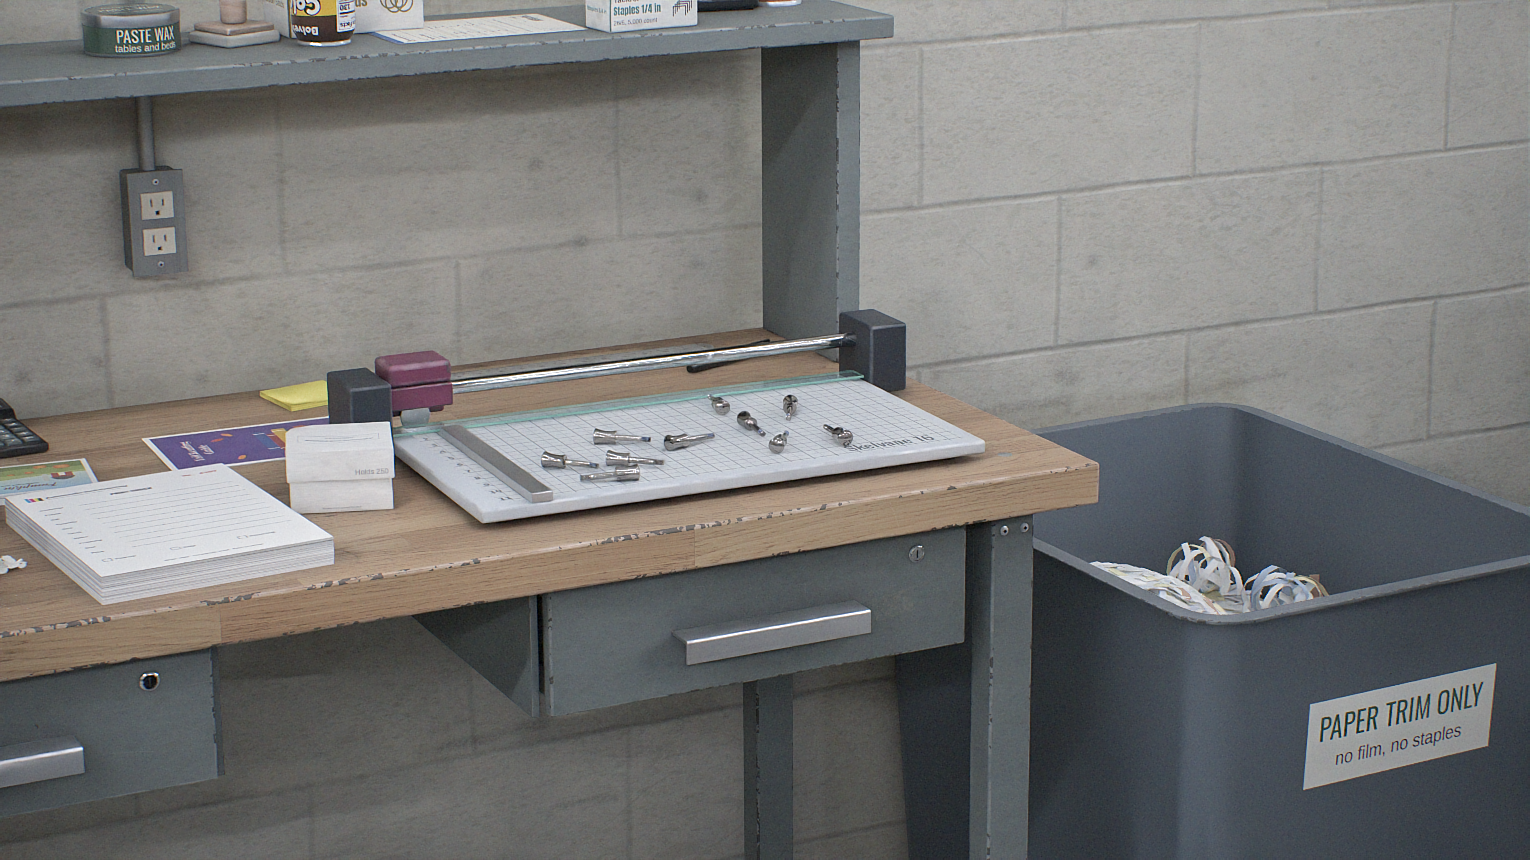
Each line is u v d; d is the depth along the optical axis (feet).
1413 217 13.115
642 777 12.009
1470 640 10.660
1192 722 10.247
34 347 10.445
